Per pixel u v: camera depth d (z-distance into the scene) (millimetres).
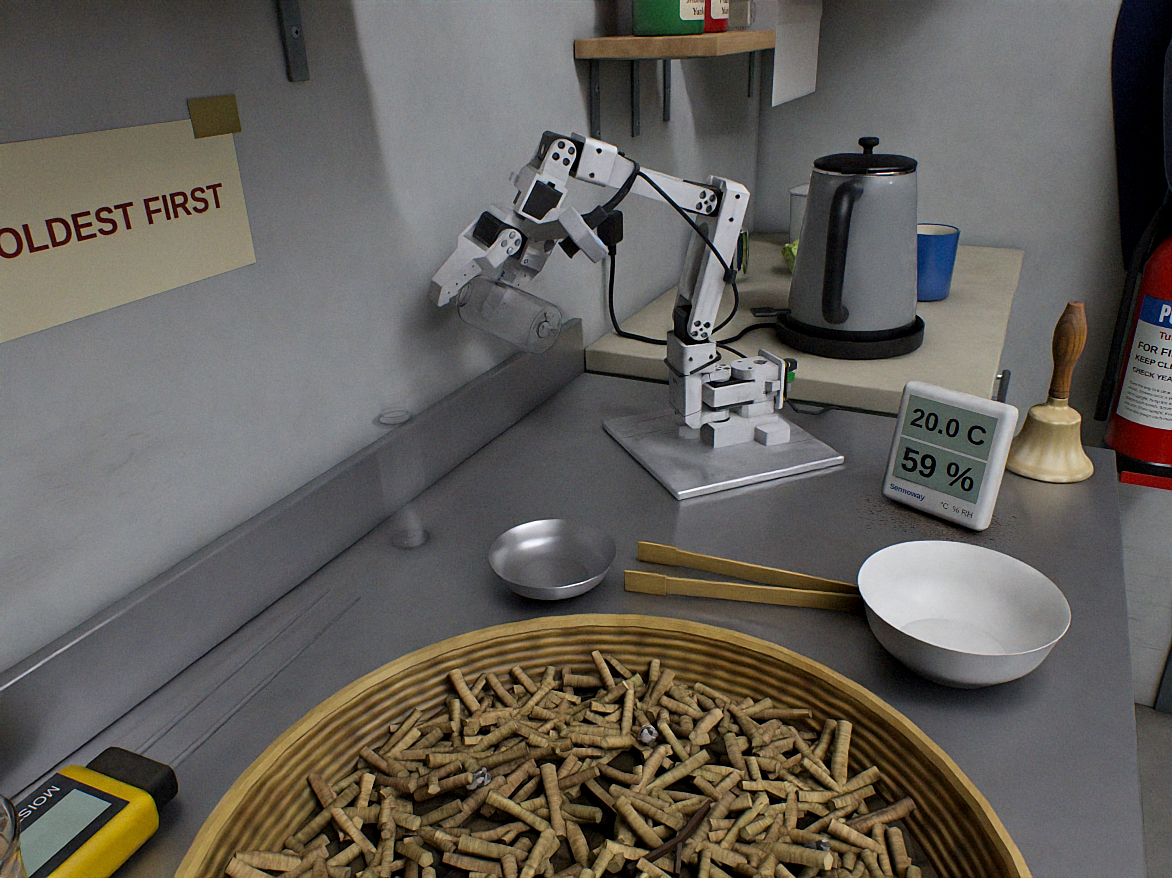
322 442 742
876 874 446
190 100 575
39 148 495
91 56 514
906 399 775
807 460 868
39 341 514
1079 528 757
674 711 551
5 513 512
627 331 1208
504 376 954
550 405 1036
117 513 578
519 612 675
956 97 1515
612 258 1153
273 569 689
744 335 1177
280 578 697
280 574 696
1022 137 1495
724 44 950
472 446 919
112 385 560
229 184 614
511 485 860
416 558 748
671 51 958
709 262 815
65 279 520
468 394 896
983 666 546
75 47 505
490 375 932
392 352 805
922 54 1512
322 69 674
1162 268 1354
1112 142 1442
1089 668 598
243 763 545
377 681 555
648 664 593
